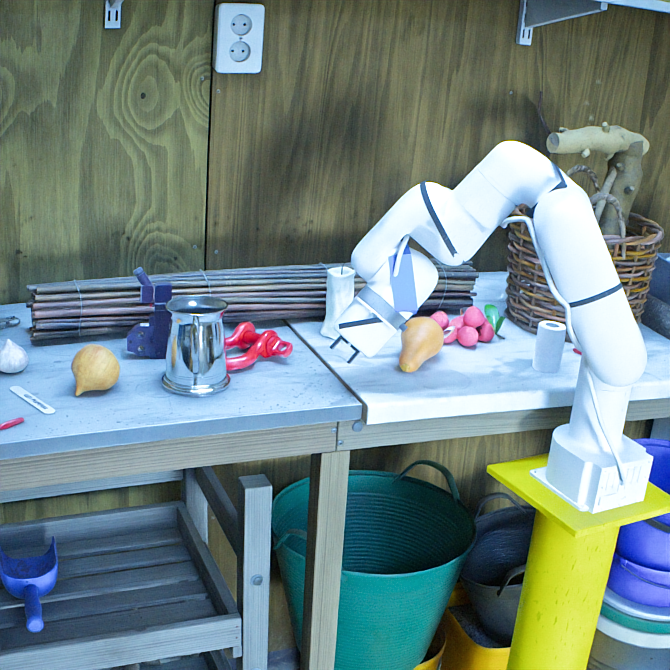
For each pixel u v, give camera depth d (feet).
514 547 7.412
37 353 5.063
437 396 4.900
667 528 6.550
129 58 5.244
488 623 7.055
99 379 4.583
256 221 6.066
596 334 4.274
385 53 5.796
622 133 5.498
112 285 5.168
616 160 5.633
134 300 5.190
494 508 8.009
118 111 5.382
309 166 6.008
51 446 4.274
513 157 4.255
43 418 4.409
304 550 6.935
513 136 6.414
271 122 5.768
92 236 5.710
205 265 6.107
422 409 4.866
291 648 7.946
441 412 4.918
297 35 5.538
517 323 5.911
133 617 5.439
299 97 5.749
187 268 6.052
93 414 4.479
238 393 4.790
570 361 5.495
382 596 6.010
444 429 5.079
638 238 5.436
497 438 7.664
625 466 4.829
